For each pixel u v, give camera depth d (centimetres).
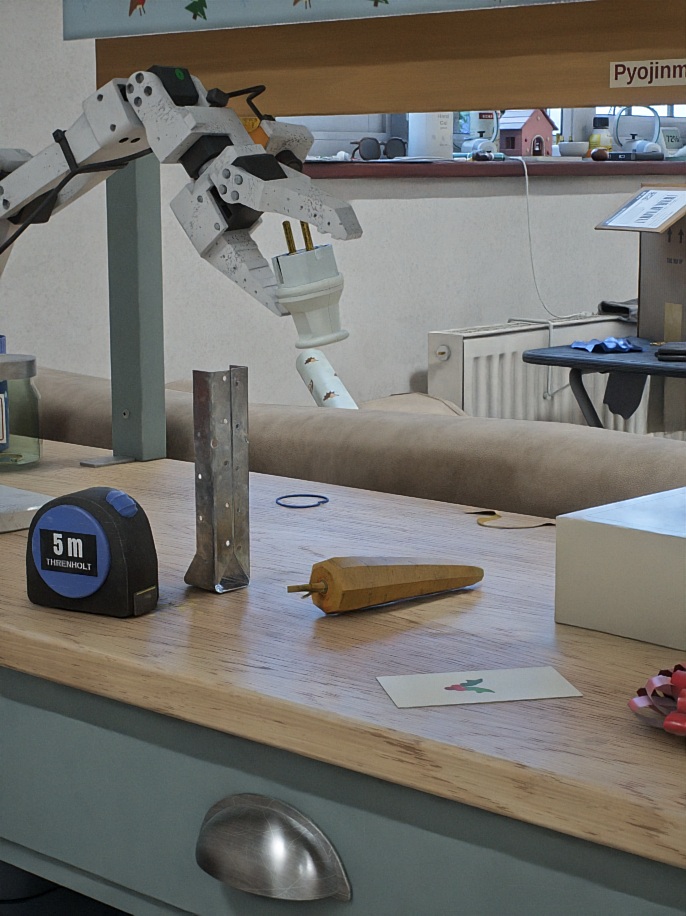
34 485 137.5
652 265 261.9
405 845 80.4
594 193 310.7
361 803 81.9
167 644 91.6
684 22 107.6
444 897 79.2
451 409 248.2
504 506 129.9
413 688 83.5
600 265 314.6
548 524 121.8
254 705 83.0
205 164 104.8
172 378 238.3
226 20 118.9
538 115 312.1
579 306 310.9
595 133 337.4
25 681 98.1
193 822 90.1
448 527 120.9
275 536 118.2
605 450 127.2
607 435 130.6
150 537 98.1
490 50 117.5
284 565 109.6
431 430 137.7
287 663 88.0
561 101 114.2
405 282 273.7
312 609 98.7
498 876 76.9
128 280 146.4
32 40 214.6
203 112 105.5
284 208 101.5
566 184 303.9
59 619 96.7
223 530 101.8
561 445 129.4
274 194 101.2
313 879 82.7
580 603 94.2
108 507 96.3
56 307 221.9
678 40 108.0
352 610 98.4
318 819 83.9
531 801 72.6
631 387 290.5
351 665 87.6
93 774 95.1
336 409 149.8
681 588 89.2
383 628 94.6
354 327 265.6
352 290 264.4
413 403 246.7
